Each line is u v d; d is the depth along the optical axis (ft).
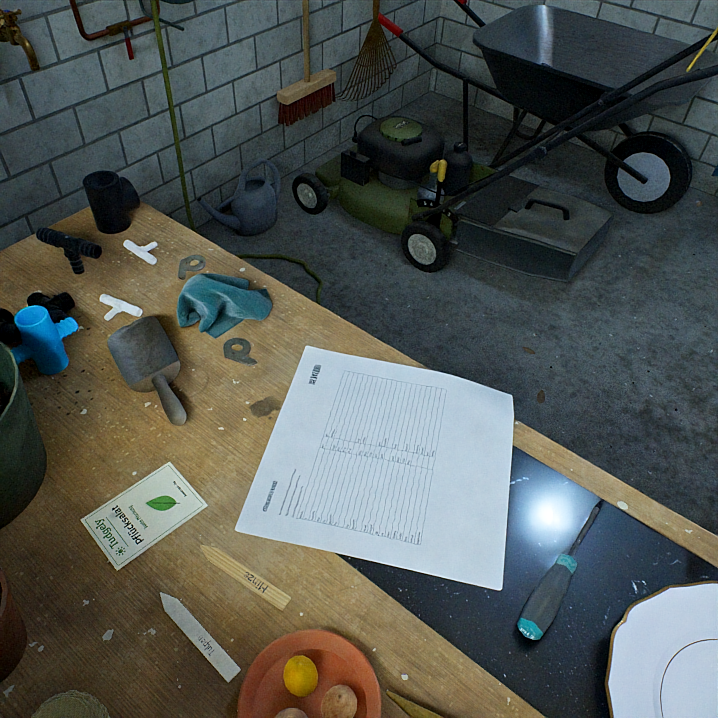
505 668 2.025
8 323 2.881
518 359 6.860
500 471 2.527
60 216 6.554
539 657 2.052
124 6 6.010
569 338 7.111
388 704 1.952
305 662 1.905
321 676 1.983
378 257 7.968
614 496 2.485
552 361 6.859
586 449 6.085
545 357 6.896
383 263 7.891
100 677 1.972
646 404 6.498
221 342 2.969
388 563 2.248
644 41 8.451
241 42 7.334
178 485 2.431
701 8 8.052
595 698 1.975
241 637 2.070
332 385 2.814
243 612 2.125
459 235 7.438
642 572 2.264
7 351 2.221
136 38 6.266
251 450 2.566
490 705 1.961
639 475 5.907
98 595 2.145
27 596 2.133
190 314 3.060
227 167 8.136
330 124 9.408
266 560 2.252
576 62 8.974
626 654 2.011
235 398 2.745
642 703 1.923
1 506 2.211
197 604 2.137
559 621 2.134
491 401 2.796
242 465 2.516
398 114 10.590
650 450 6.106
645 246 8.343
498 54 7.851
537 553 2.297
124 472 2.473
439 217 7.419
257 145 8.381
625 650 2.018
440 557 2.271
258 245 8.040
